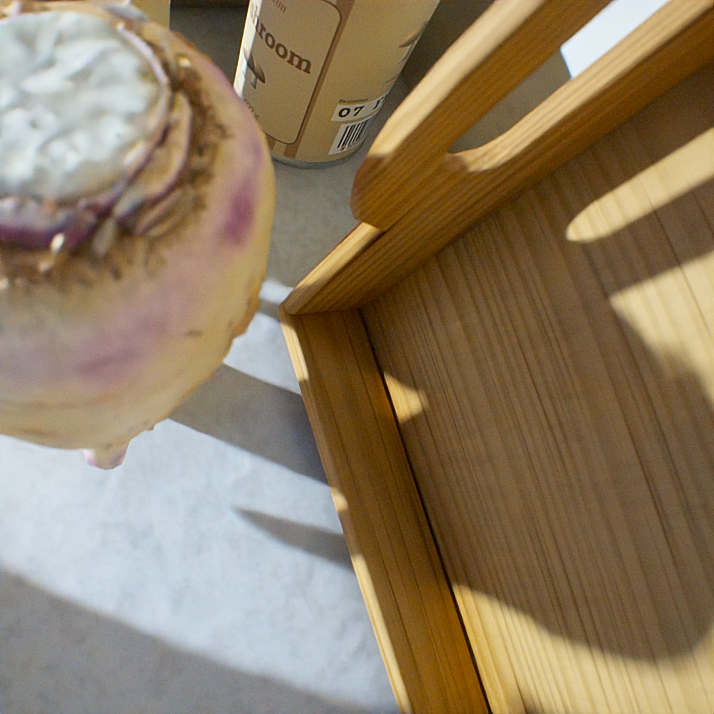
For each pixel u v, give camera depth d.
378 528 0.204
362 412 0.220
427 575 0.208
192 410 0.212
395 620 0.193
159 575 0.189
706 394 0.129
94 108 0.075
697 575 0.134
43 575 0.176
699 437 0.131
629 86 0.118
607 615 0.157
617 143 0.140
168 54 0.083
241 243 0.094
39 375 0.077
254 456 0.214
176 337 0.088
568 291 0.159
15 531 0.178
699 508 0.132
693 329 0.130
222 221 0.090
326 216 0.261
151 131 0.076
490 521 0.193
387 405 0.228
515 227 0.171
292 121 0.234
